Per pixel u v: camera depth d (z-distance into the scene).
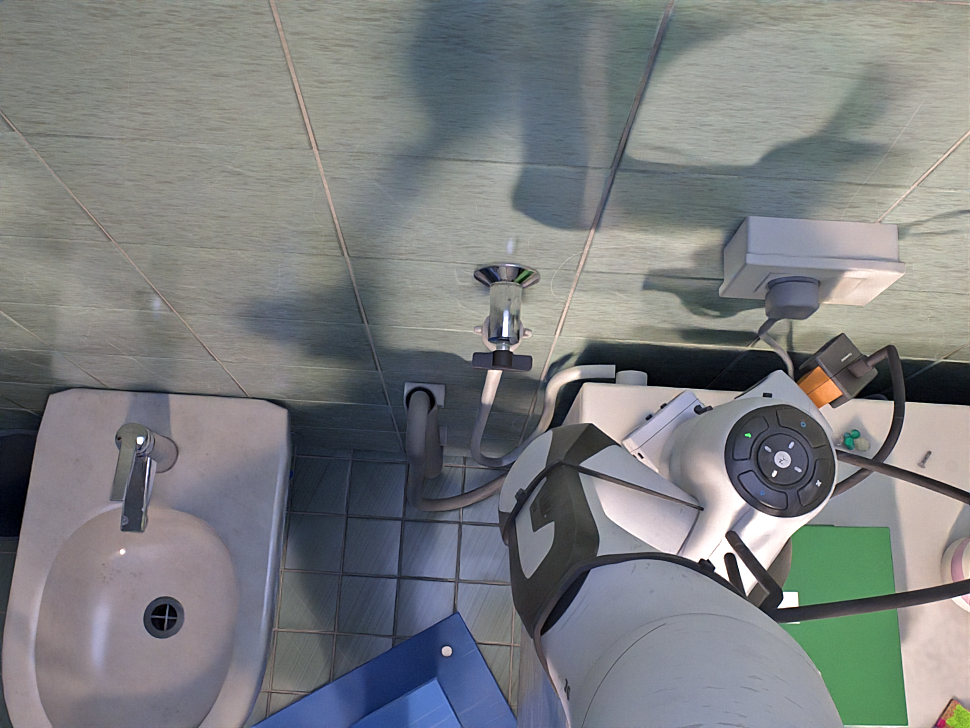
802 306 0.759
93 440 1.460
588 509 0.540
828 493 0.615
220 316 1.093
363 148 0.687
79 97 0.642
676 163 0.680
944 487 0.647
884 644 0.895
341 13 0.536
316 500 1.850
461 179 0.725
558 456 0.637
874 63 0.551
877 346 1.052
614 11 0.520
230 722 1.363
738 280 0.776
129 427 1.327
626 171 0.698
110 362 1.327
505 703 1.751
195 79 0.612
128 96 0.637
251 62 0.590
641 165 0.686
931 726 0.954
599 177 0.708
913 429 1.027
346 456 1.871
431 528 1.839
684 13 0.518
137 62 0.597
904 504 1.007
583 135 0.650
